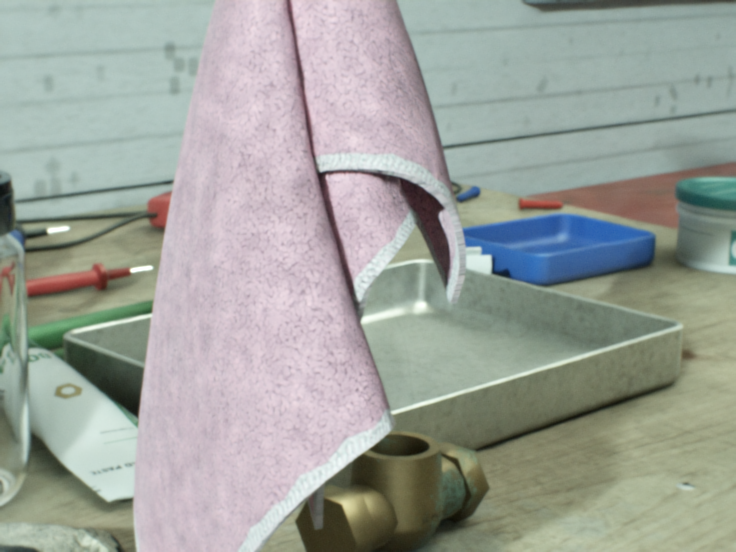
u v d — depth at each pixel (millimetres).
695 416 797
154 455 430
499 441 753
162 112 1263
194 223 402
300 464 373
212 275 392
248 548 386
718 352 907
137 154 1255
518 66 1533
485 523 657
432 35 1447
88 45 1205
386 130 389
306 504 606
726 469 726
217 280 390
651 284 1056
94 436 703
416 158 391
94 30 1206
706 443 759
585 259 1055
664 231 1218
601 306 878
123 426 714
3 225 625
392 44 398
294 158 383
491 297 933
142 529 447
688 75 1718
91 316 889
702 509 679
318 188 386
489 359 870
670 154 1724
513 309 923
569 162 1612
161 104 1261
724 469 726
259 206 382
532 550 632
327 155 389
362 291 390
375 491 613
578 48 1587
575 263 1050
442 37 1456
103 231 1124
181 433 410
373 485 614
